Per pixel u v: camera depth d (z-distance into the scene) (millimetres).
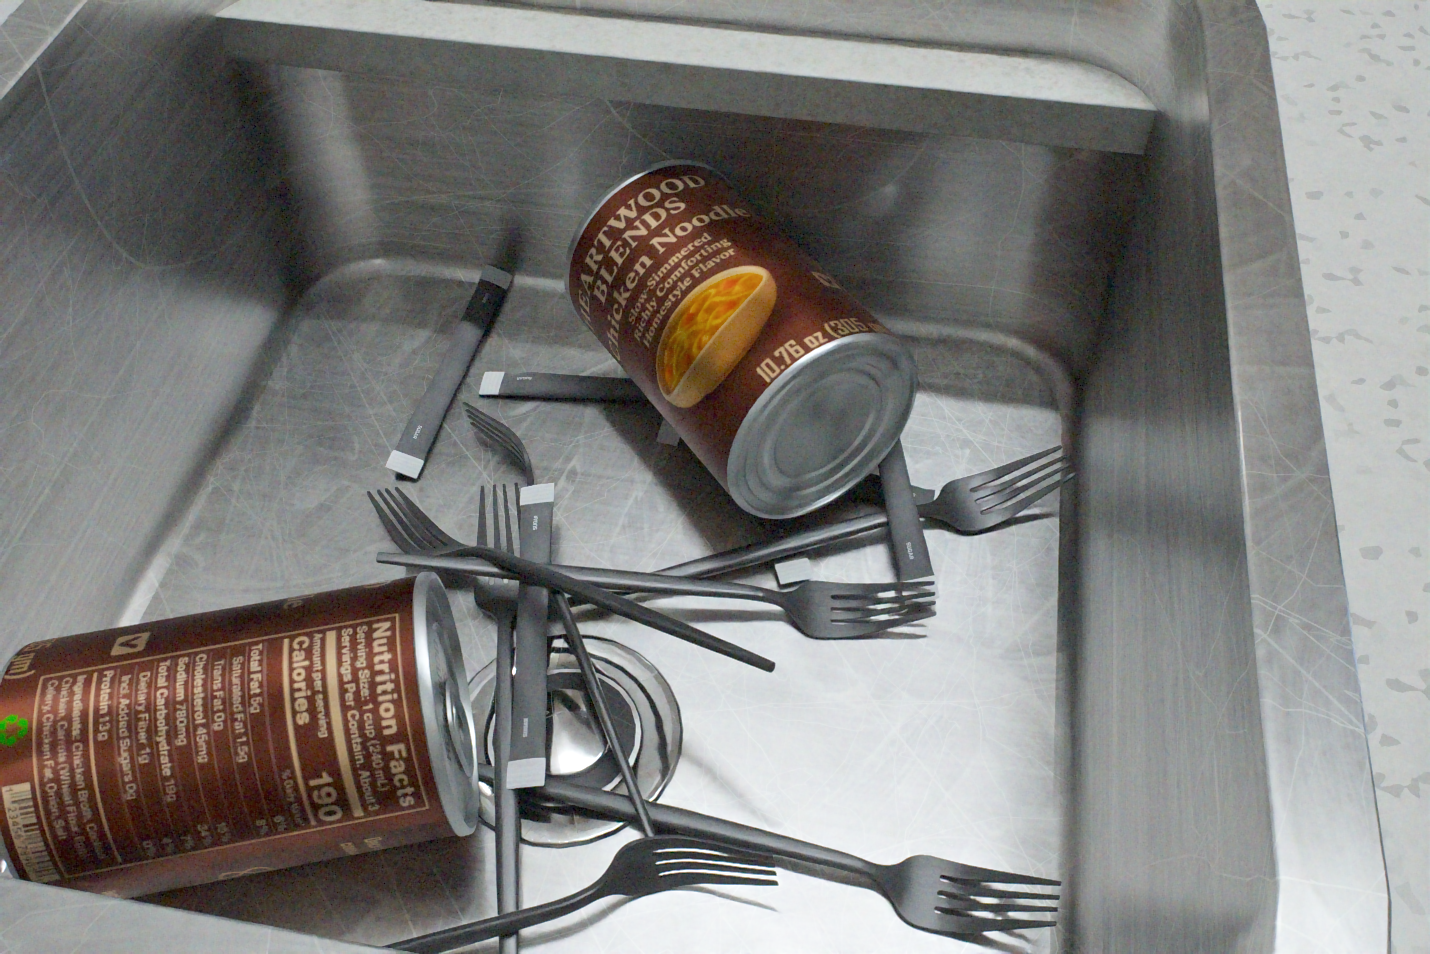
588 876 388
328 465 488
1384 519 261
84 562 420
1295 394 281
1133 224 434
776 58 429
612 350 465
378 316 538
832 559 459
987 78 421
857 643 438
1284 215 318
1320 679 237
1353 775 226
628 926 379
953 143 461
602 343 476
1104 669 381
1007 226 485
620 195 459
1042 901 382
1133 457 381
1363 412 279
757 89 431
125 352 427
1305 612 246
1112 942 324
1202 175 342
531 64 439
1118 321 439
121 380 427
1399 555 256
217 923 211
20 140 364
